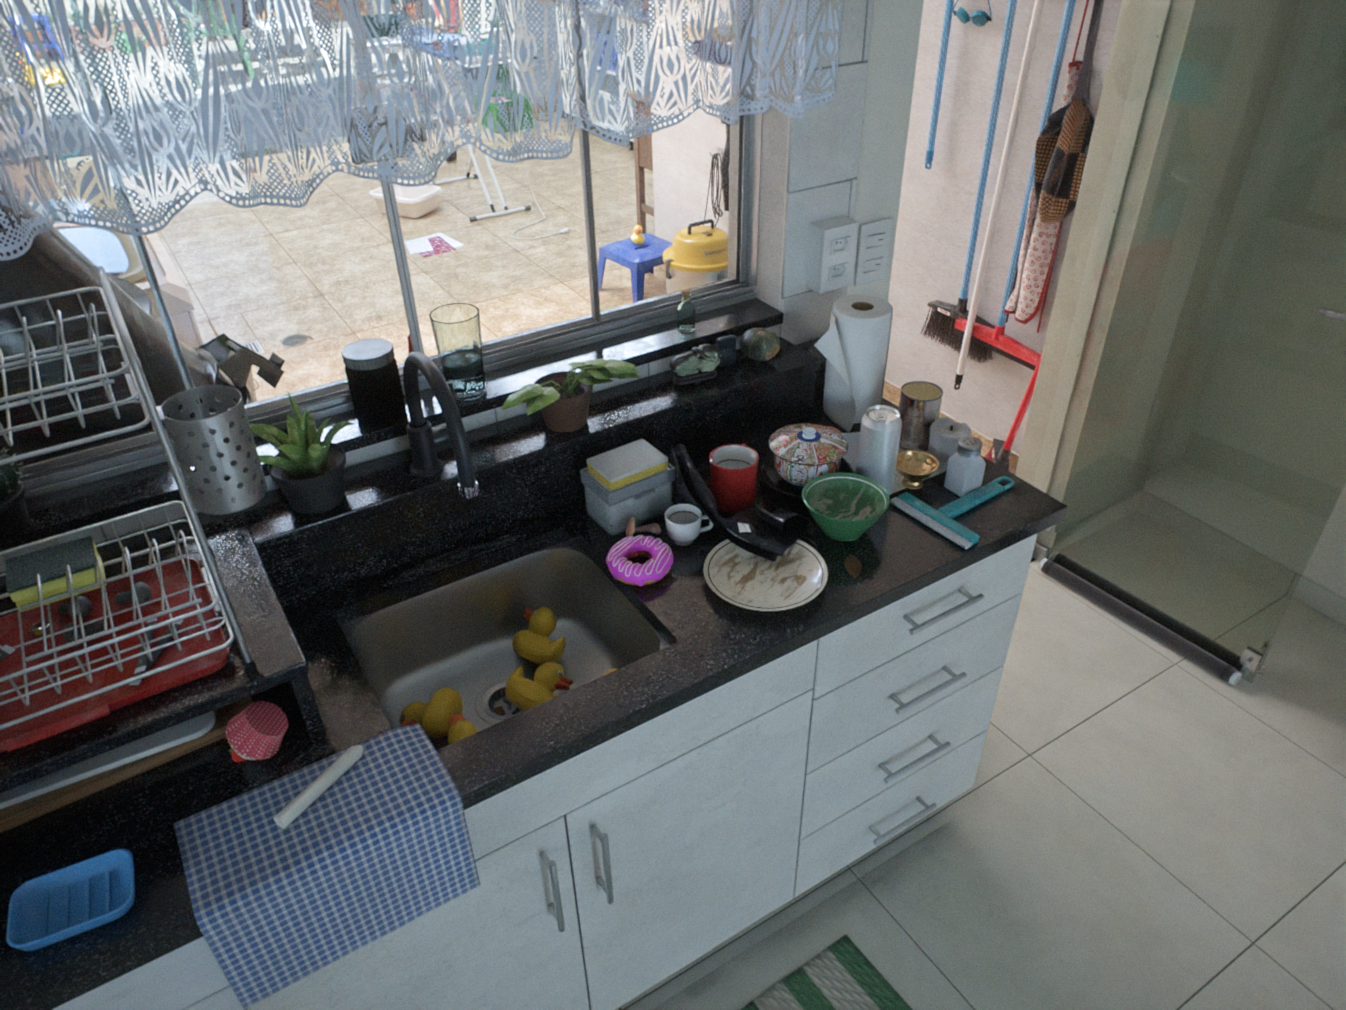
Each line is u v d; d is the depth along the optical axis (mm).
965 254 3193
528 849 1342
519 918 1412
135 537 1369
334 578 1461
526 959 1475
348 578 1474
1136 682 2506
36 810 1127
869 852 2103
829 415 1872
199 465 1060
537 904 1419
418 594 1499
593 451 1614
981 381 3315
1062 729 2380
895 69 1729
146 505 1371
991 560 1651
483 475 1511
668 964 1733
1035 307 2919
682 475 1557
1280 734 2356
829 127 1703
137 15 1066
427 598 1511
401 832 1120
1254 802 2193
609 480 1516
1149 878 2040
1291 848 2094
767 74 1499
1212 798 2204
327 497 1399
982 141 2988
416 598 1500
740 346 1773
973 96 2963
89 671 1044
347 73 1203
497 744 1213
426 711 1428
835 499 1599
